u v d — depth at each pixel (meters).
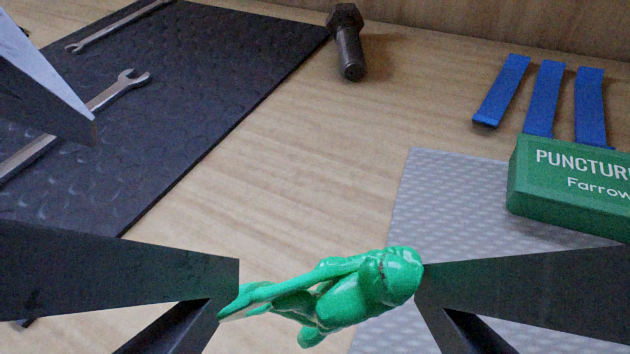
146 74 0.345
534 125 0.269
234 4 0.475
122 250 0.051
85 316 0.193
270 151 0.273
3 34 0.083
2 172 0.261
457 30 0.383
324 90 0.325
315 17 0.432
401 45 0.373
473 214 0.221
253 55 0.369
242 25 0.419
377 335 0.176
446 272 0.076
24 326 0.189
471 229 0.214
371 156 0.263
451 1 0.367
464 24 0.375
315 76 0.342
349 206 0.233
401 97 0.311
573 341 0.169
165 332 0.070
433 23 0.390
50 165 0.272
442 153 0.259
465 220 0.219
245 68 0.352
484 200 0.228
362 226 0.221
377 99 0.311
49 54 0.398
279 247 0.215
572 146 0.223
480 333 0.070
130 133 0.292
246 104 0.310
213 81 0.339
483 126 0.278
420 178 0.244
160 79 0.348
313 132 0.286
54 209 0.241
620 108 0.283
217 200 0.243
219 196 0.245
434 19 0.387
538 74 0.316
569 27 0.333
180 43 0.397
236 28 0.415
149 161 0.268
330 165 0.259
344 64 0.318
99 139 0.290
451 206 0.226
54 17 0.481
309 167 0.259
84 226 0.230
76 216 0.236
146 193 0.246
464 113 0.290
